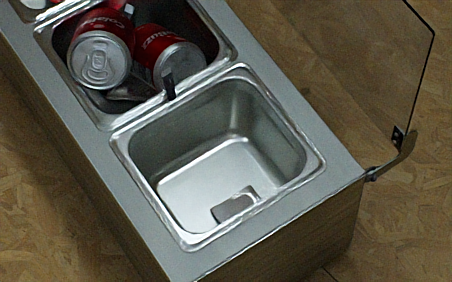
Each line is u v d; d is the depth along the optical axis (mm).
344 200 1043
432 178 1244
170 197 1121
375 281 1182
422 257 1195
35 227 1223
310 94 1305
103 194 1077
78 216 1229
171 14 1183
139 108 1059
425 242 1204
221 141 1150
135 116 1055
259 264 1041
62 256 1205
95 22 1071
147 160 1098
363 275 1185
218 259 979
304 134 1041
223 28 1108
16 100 1309
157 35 1126
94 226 1222
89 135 1047
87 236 1216
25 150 1274
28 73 1092
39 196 1243
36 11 1120
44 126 1233
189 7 1127
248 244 986
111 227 1172
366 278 1184
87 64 1057
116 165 1030
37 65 1090
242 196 1113
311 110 1056
